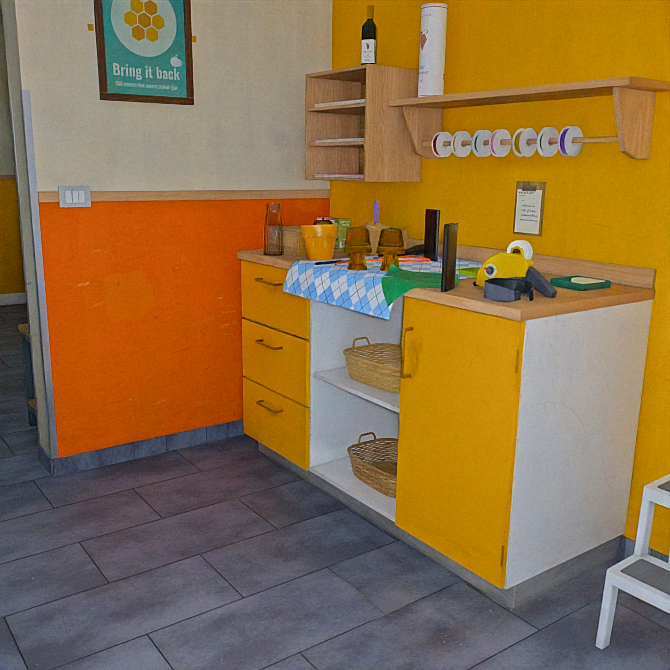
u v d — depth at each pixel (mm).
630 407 2236
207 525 2567
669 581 1848
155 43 2837
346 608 2095
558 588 2210
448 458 2138
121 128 2835
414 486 2282
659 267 2166
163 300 3079
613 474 2256
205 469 3039
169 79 2897
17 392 4023
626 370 2182
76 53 2684
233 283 3260
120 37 2756
